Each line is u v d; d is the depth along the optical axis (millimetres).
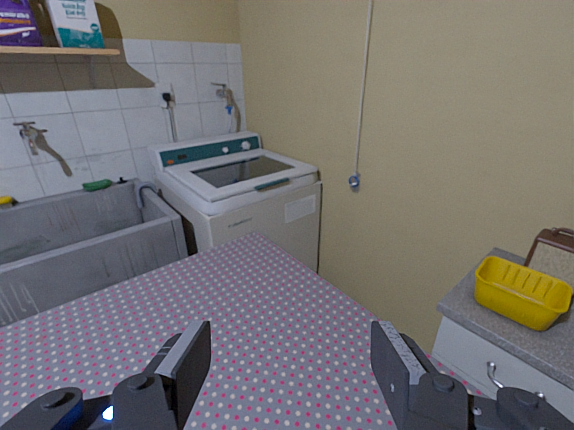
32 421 69
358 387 565
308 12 1288
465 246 1059
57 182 1382
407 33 1001
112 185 1490
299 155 1608
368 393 555
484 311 724
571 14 705
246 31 1647
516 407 74
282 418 516
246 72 1757
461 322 718
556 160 802
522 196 885
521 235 916
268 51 1557
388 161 1199
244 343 654
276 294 792
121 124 1470
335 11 1185
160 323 703
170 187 1400
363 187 1335
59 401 74
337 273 1651
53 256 954
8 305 920
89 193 1421
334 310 742
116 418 70
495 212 953
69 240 1433
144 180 1631
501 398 78
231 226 1229
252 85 1749
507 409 74
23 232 1307
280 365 606
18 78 1185
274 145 1754
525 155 851
